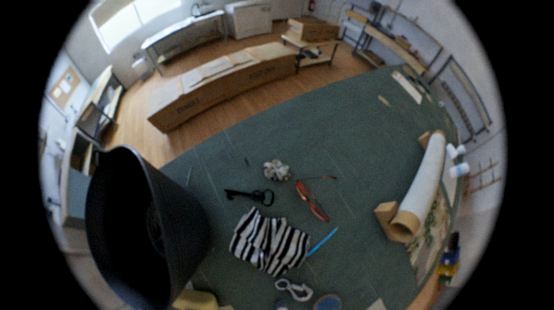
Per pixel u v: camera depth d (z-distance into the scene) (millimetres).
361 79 588
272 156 401
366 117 478
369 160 403
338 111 480
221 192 355
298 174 381
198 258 192
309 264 280
